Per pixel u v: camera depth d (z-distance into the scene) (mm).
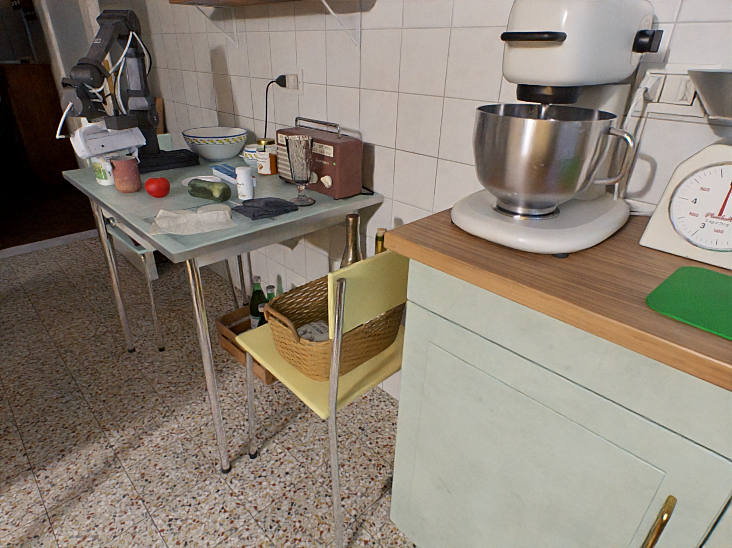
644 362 528
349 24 1206
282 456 1358
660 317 496
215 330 1955
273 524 1163
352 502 1225
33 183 3945
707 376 439
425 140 1143
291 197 1261
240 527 1154
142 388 1614
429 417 851
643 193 821
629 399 556
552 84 578
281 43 1439
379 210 1349
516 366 667
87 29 1839
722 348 445
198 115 2021
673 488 550
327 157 1196
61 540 1114
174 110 2191
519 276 580
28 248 2694
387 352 1098
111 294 2218
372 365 1051
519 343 650
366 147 1305
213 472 1301
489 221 674
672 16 713
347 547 1113
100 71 1180
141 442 1394
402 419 924
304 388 975
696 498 533
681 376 503
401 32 1094
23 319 2001
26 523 1151
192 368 1721
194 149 1593
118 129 1153
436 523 945
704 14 685
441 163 1129
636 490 583
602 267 611
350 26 1206
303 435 1434
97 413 1500
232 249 1059
